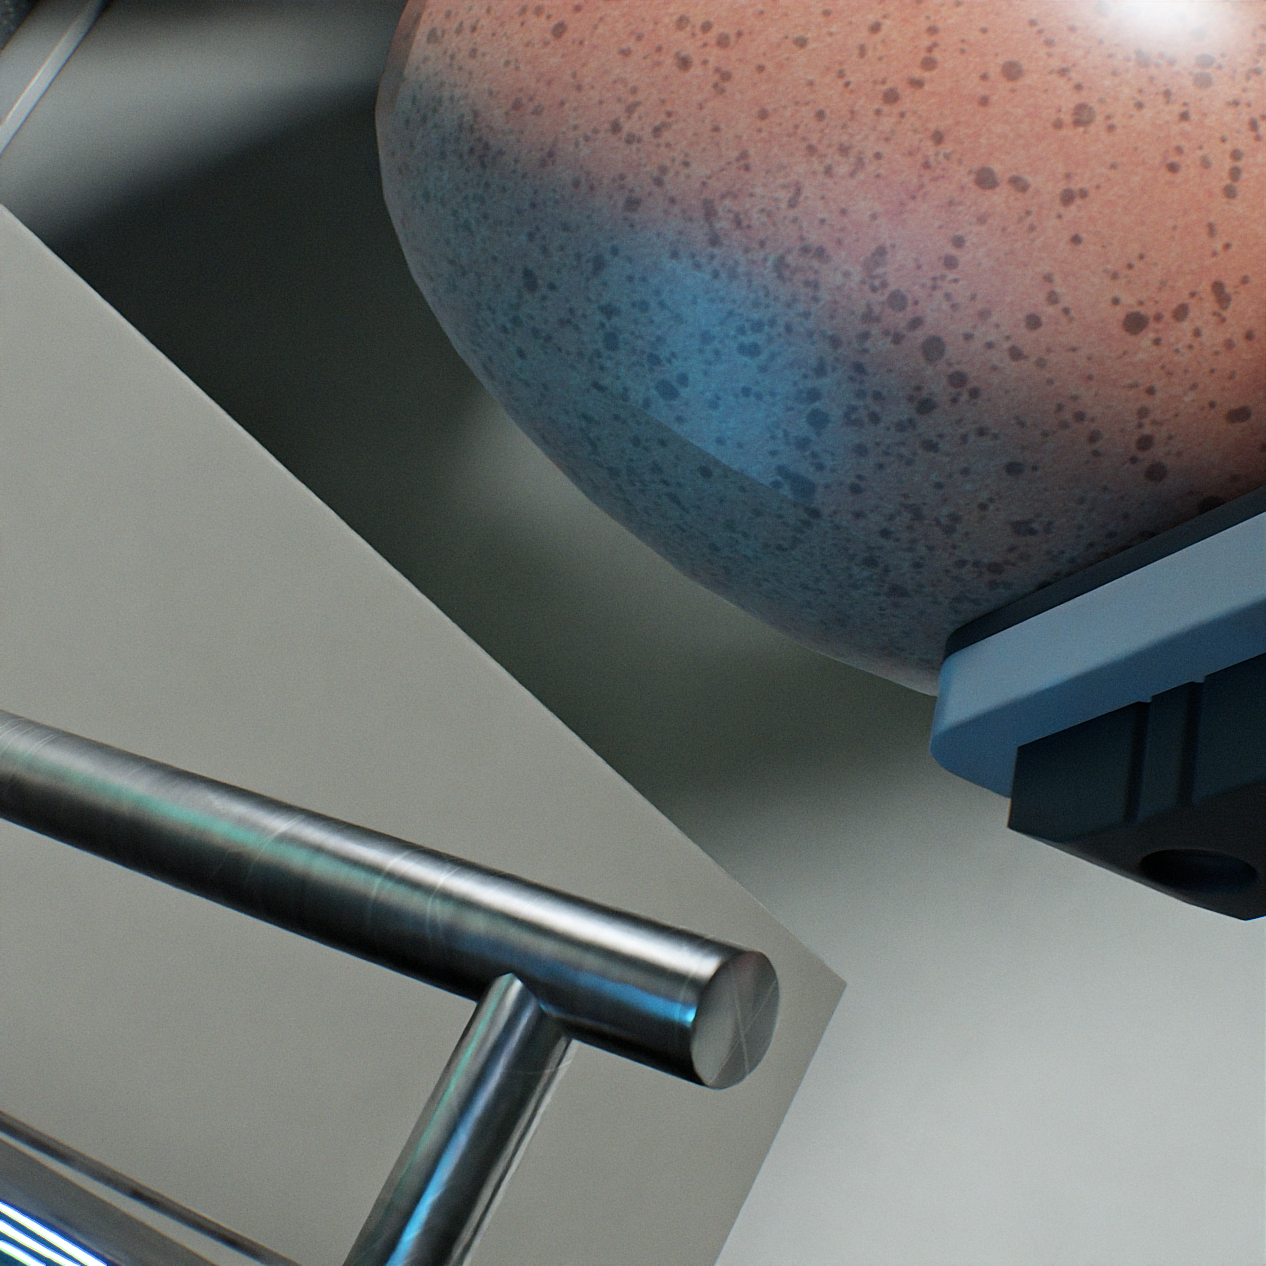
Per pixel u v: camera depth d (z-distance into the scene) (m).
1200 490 0.115
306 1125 0.461
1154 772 0.108
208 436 0.414
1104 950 0.596
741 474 0.122
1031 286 0.111
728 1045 0.169
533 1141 0.519
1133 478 0.115
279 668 0.436
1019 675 0.116
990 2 0.111
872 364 0.114
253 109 1.122
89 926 0.410
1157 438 0.113
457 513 0.848
